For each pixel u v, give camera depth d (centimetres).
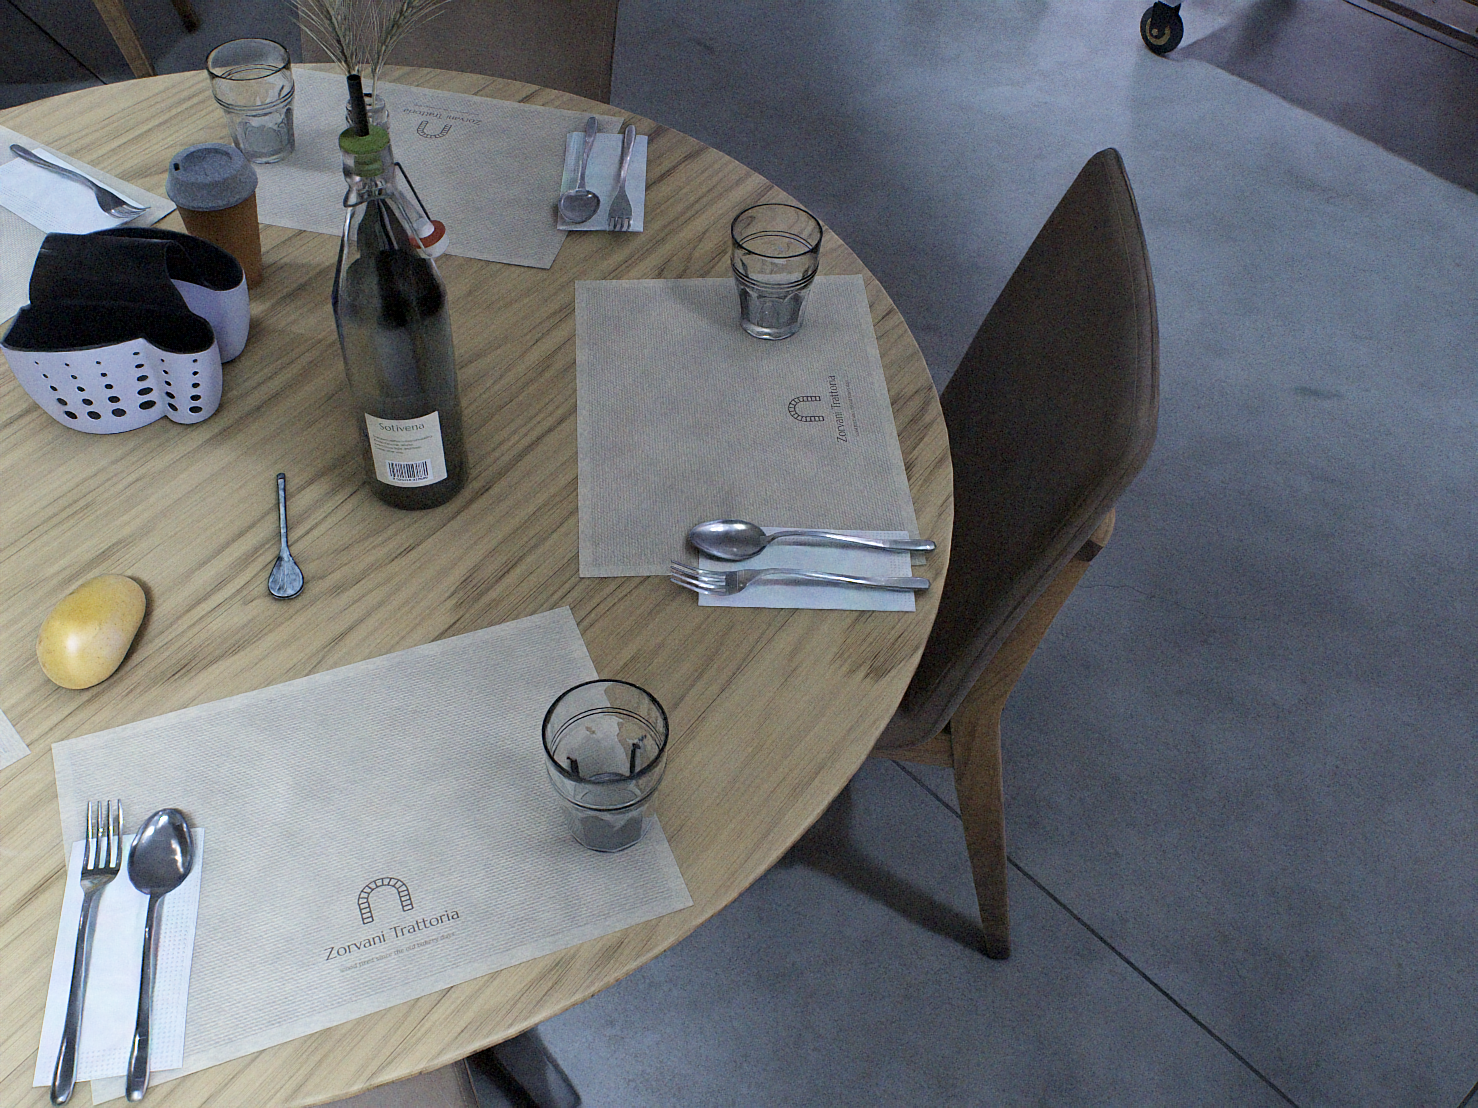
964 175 289.5
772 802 104.5
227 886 98.8
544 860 100.9
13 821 101.6
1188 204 285.5
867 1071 169.8
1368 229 281.9
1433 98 313.8
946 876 186.9
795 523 122.4
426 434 116.2
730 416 130.8
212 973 94.7
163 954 95.1
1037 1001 176.2
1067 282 142.8
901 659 113.4
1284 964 180.5
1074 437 128.9
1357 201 287.9
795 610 116.3
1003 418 148.5
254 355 134.0
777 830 103.1
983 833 162.0
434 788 104.4
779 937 180.5
